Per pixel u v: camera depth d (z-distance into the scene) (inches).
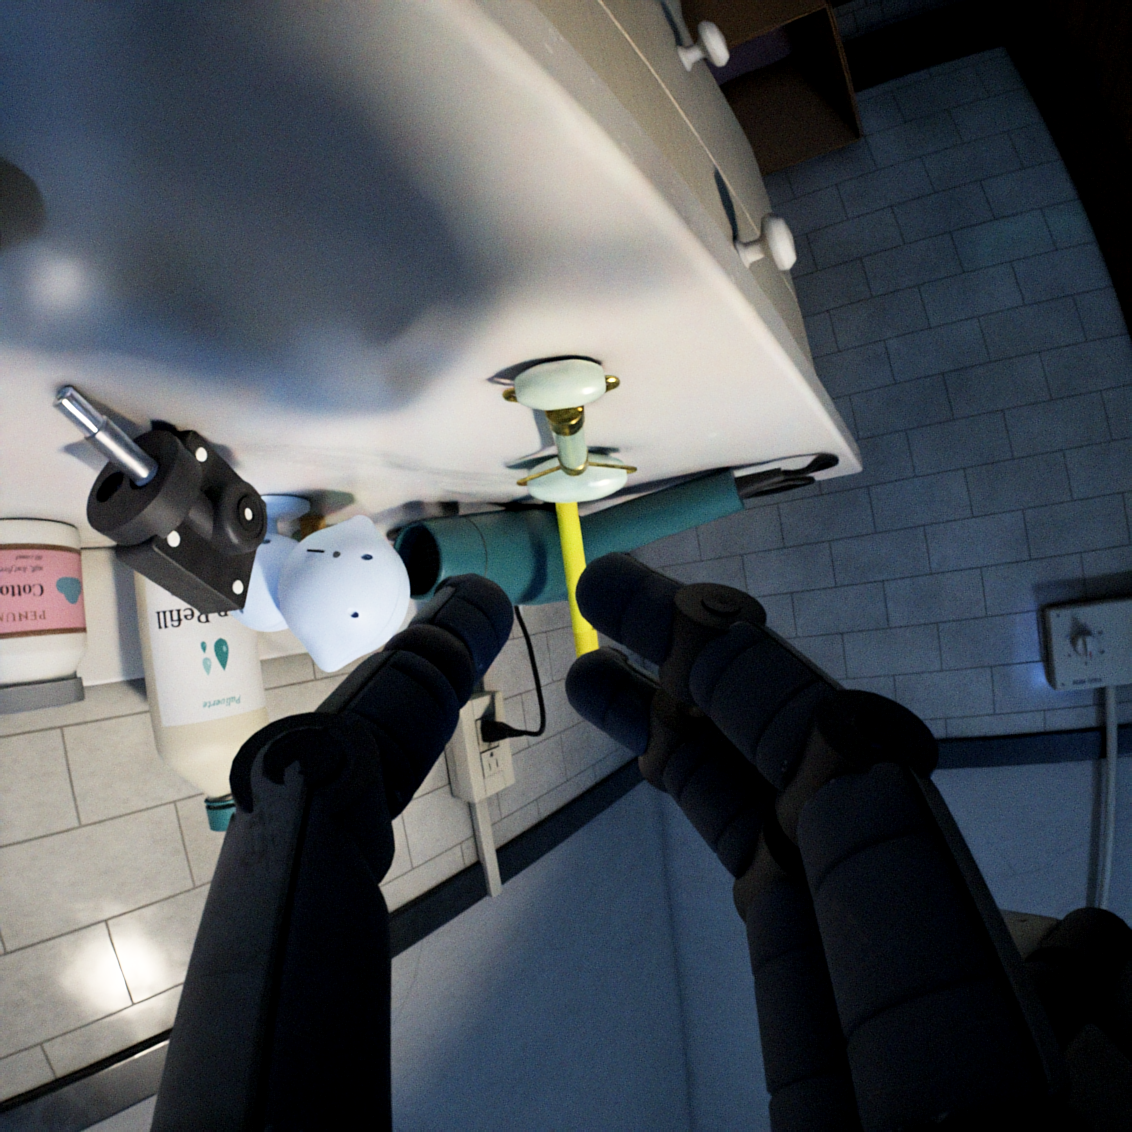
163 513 6.24
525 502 17.82
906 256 29.94
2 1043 8.89
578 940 30.98
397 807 2.96
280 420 7.62
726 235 11.03
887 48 28.38
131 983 12.34
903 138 28.96
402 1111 18.80
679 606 3.59
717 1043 38.74
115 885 12.86
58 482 7.89
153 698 12.35
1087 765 25.29
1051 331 25.53
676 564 40.10
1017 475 27.37
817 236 33.01
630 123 3.99
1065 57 21.75
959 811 29.61
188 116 2.45
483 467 12.49
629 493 18.80
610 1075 31.27
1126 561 23.95
